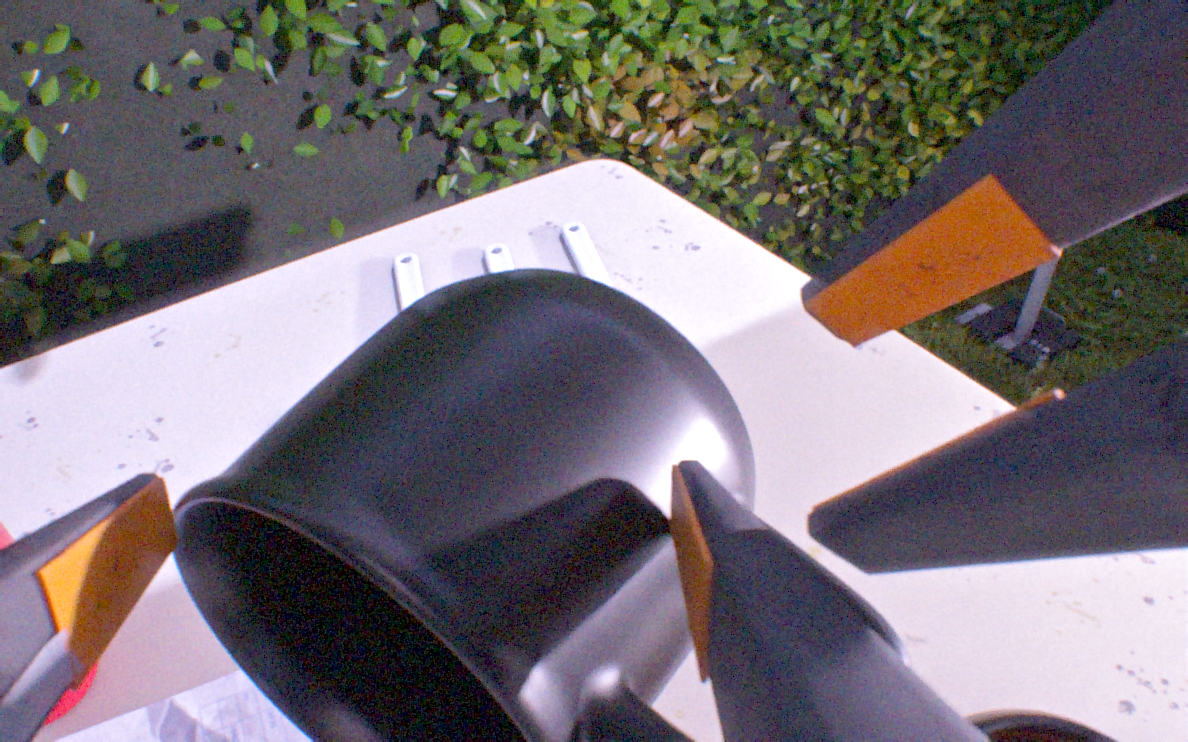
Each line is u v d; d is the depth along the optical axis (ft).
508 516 0.408
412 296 1.865
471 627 0.370
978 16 4.646
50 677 0.336
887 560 0.346
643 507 0.452
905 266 0.405
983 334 5.390
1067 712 1.082
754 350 1.709
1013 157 0.355
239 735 1.109
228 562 0.537
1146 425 0.240
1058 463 0.261
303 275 2.000
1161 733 1.049
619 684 0.422
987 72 5.137
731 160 4.386
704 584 0.340
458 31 3.147
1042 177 0.358
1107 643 1.157
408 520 0.391
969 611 1.214
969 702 1.104
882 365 1.656
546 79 3.629
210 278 3.251
